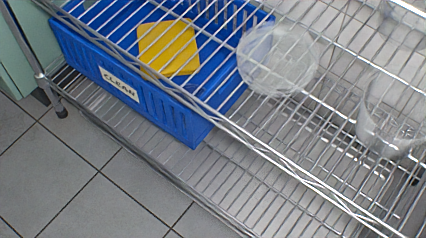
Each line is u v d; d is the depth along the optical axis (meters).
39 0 1.094
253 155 1.250
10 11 0.957
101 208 1.184
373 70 1.041
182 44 1.150
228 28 1.145
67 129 1.302
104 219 1.169
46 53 1.214
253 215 1.166
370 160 1.208
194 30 1.198
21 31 1.013
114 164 1.246
